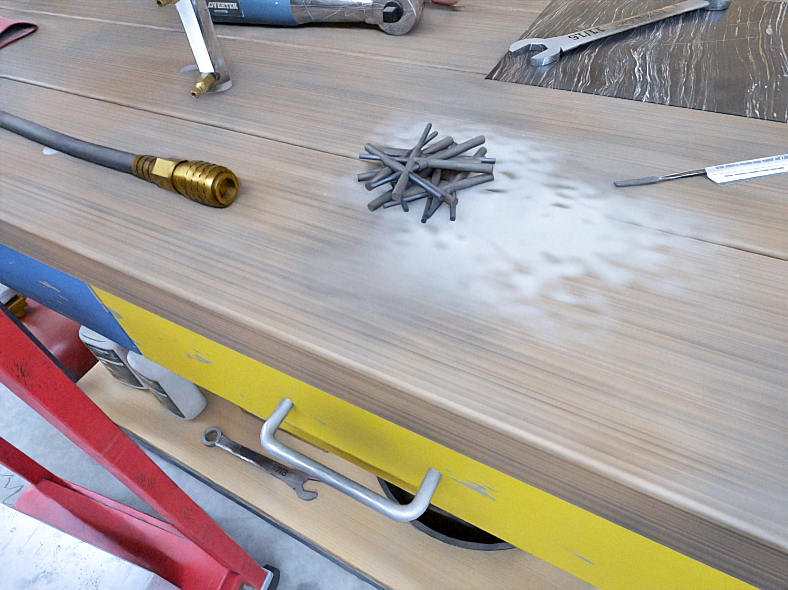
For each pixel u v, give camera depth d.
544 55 0.376
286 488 0.866
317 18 0.461
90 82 0.435
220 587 0.768
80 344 1.159
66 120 0.387
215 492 1.095
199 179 0.275
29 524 0.756
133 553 0.812
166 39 0.493
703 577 0.246
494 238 0.250
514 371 0.197
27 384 0.385
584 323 0.210
